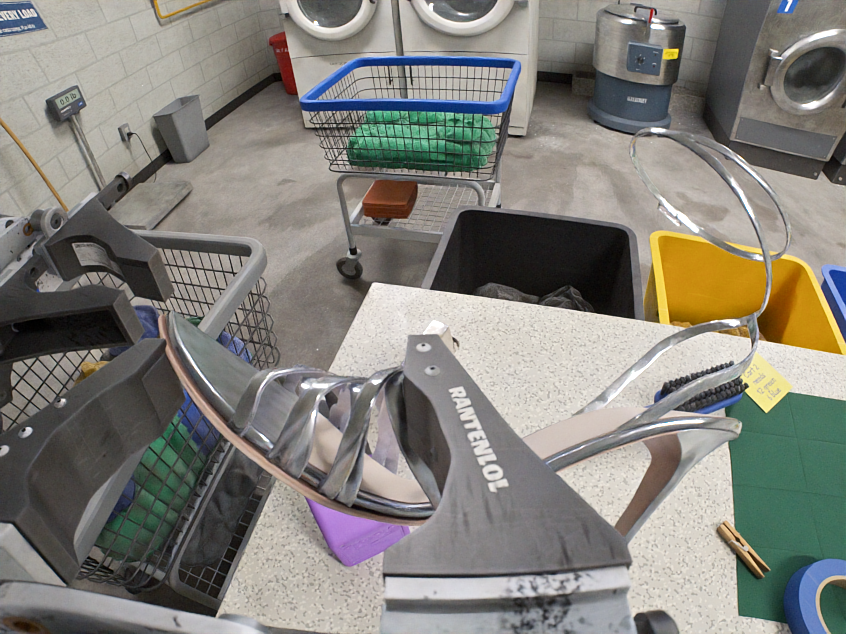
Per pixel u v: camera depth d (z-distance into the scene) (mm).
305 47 2835
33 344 173
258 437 124
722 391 486
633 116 2906
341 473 128
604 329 621
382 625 64
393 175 1640
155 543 751
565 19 3341
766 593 360
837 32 1945
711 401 478
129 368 125
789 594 348
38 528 79
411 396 120
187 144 3140
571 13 3285
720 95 2784
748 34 2241
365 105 1407
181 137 3062
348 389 142
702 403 477
